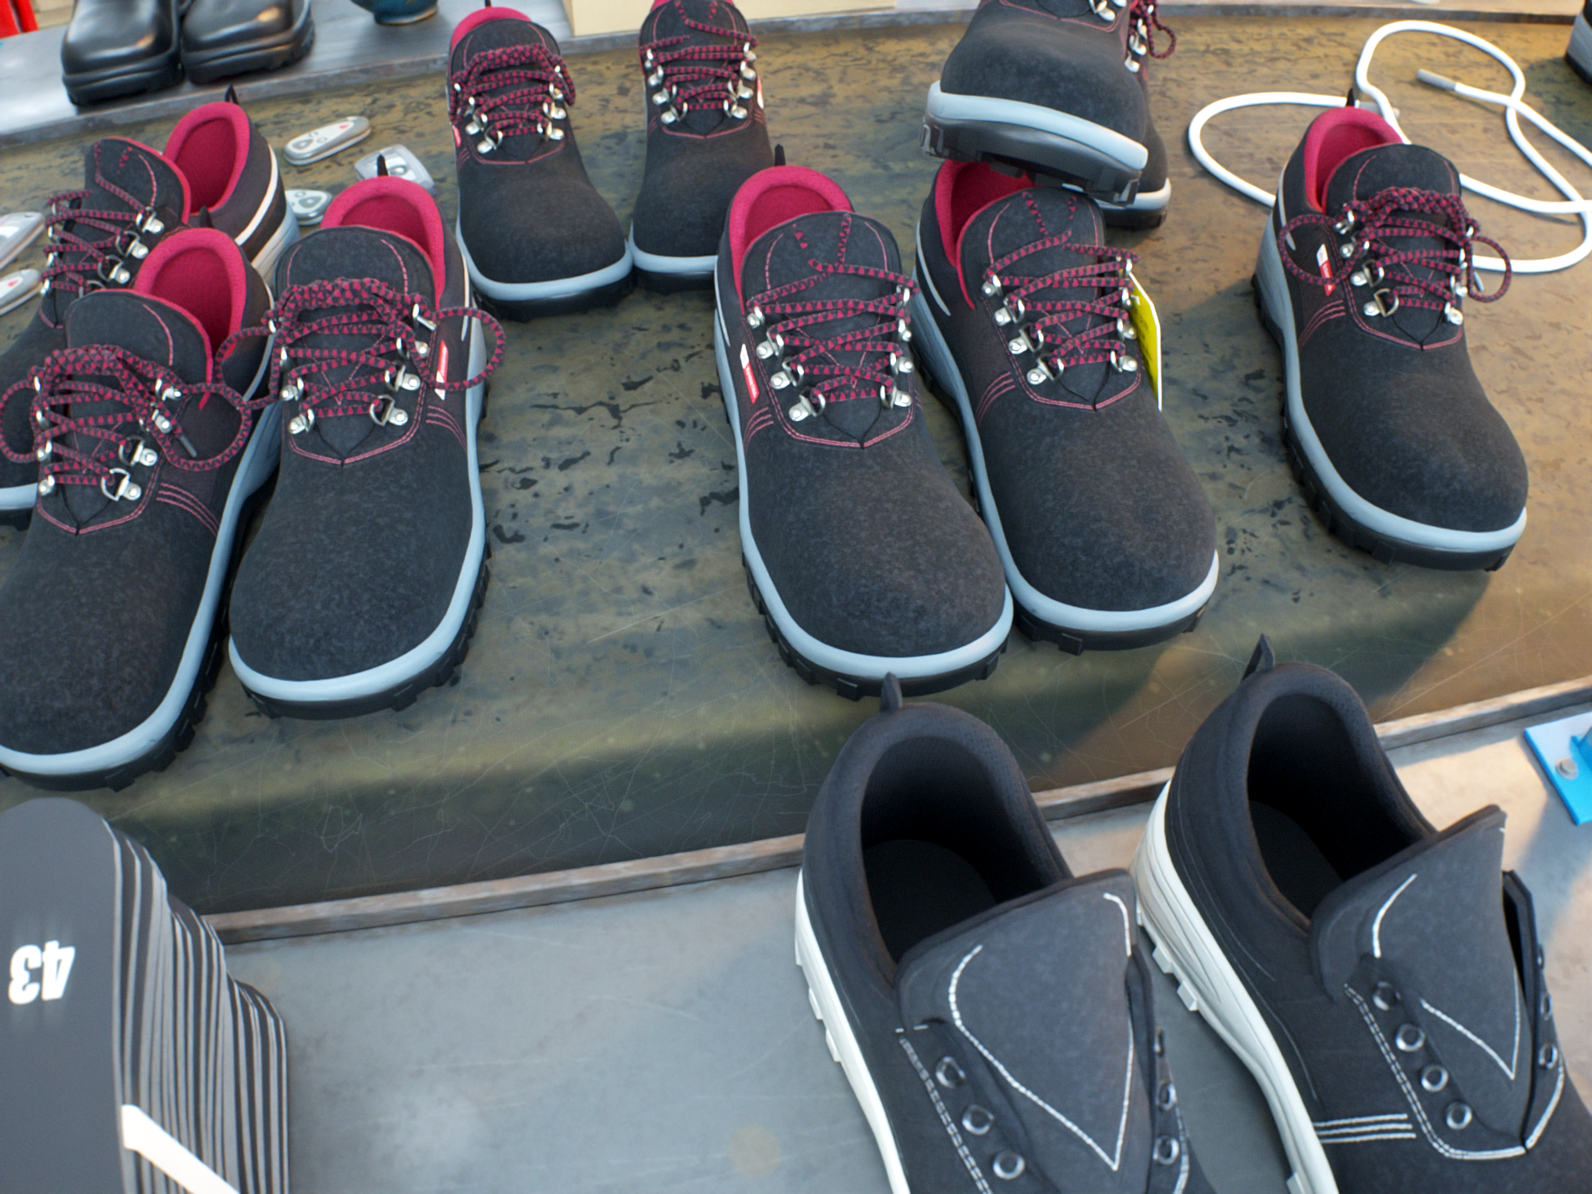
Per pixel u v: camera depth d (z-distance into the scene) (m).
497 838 0.539
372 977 0.493
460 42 0.798
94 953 0.342
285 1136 0.439
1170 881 0.468
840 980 0.425
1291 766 0.493
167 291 0.665
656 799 0.553
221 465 0.618
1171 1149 0.360
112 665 0.520
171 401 0.574
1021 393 0.618
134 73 1.015
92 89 1.012
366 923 0.507
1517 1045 0.360
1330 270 0.673
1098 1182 0.348
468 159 0.798
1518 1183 0.352
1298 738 0.479
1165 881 0.471
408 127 0.985
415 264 0.611
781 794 0.555
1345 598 0.630
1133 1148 0.350
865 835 0.496
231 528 0.626
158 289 0.658
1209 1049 0.469
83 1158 0.300
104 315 0.560
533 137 0.794
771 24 1.094
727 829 0.543
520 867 0.530
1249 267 0.839
